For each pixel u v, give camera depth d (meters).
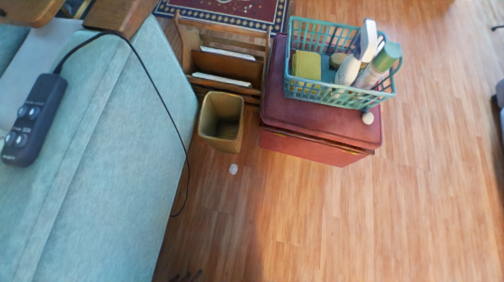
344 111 0.578
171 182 0.654
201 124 0.733
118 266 0.435
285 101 0.589
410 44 1.176
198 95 0.897
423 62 1.128
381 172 0.898
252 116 0.992
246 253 0.781
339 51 0.626
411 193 0.865
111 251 0.405
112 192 0.387
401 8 1.289
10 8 0.286
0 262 0.212
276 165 0.907
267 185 0.875
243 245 0.791
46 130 0.269
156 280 0.744
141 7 0.396
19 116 0.255
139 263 0.525
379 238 0.801
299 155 0.798
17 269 0.221
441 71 1.108
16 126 0.254
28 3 0.289
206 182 0.877
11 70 0.484
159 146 0.545
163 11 1.242
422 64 1.123
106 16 0.364
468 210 0.837
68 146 0.279
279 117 0.581
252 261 0.772
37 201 0.246
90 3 0.981
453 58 1.146
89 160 0.325
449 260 0.768
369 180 0.885
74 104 0.294
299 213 0.835
